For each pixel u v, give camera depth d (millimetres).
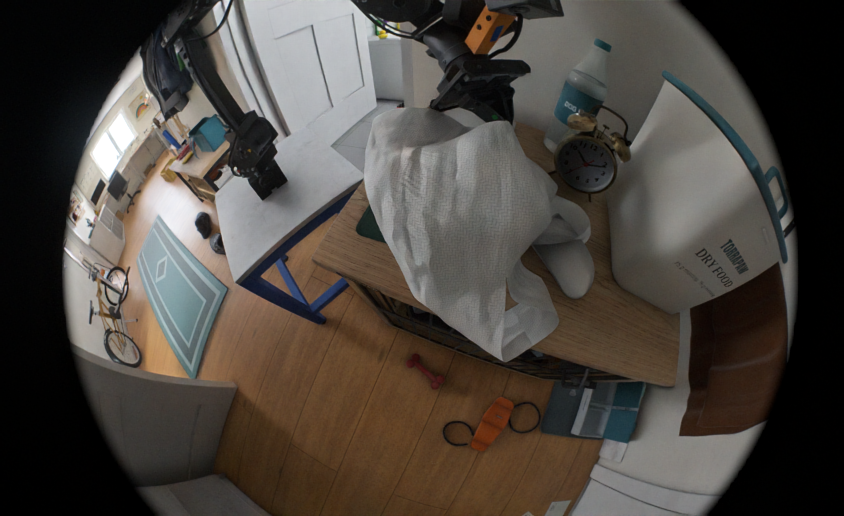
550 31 218
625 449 471
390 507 536
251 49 410
